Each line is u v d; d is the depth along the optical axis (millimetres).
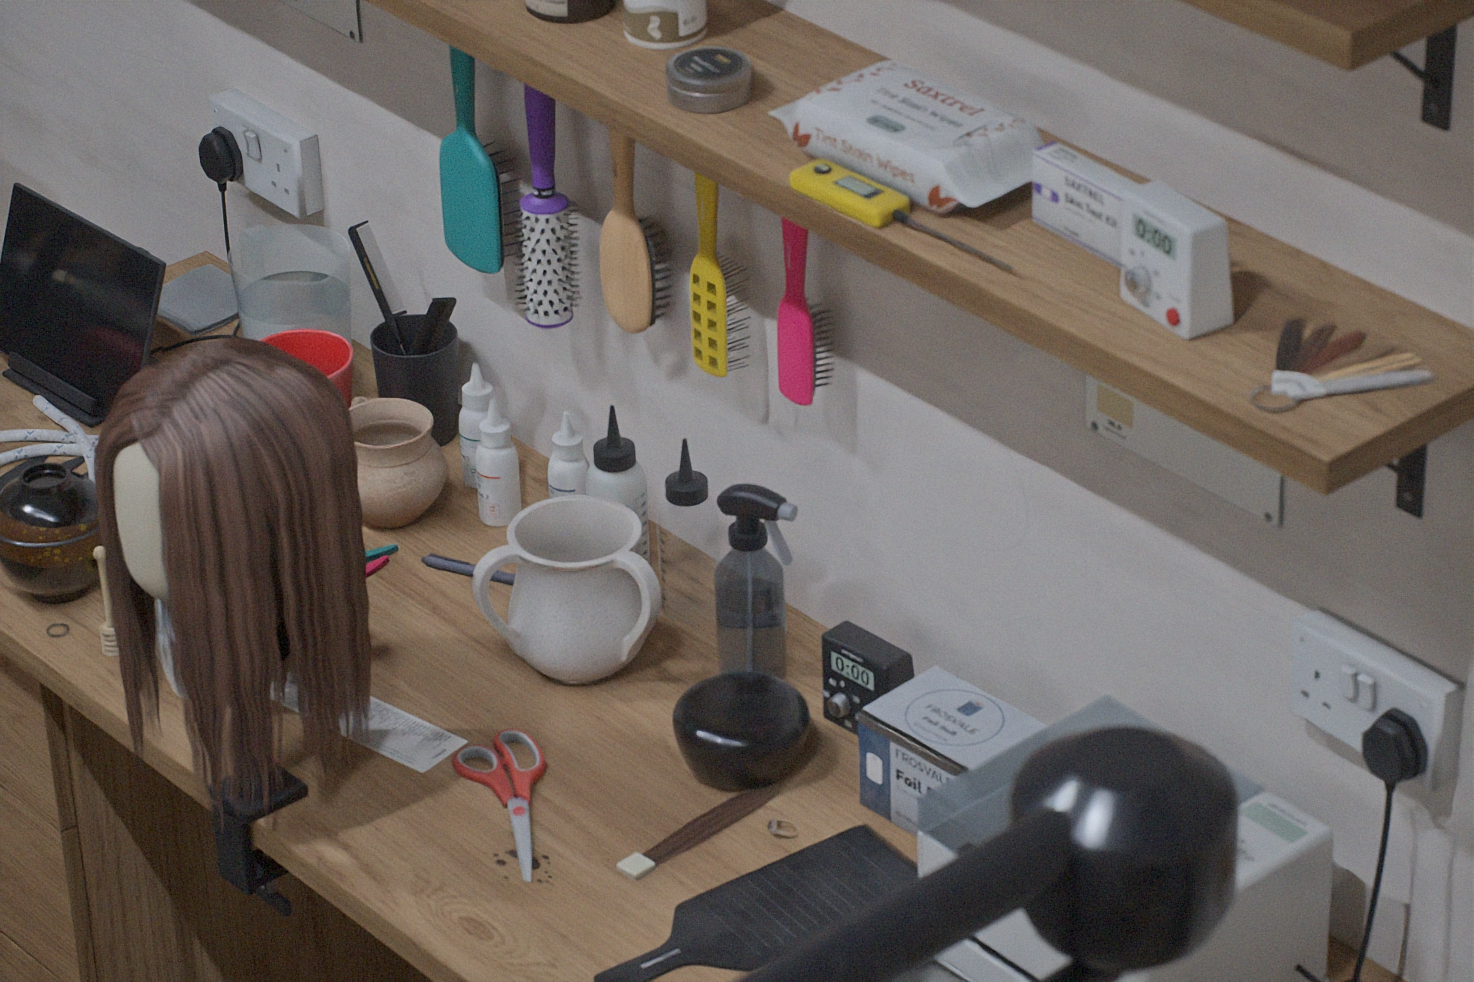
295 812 3539
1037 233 3119
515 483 3902
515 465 3894
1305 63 3010
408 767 3590
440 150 3871
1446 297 2986
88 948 3991
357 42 4015
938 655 3638
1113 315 3009
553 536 3700
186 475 3290
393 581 3843
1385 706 3152
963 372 3460
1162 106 3146
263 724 3416
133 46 4365
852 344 3567
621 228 3680
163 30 4302
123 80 4409
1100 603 3431
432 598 3817
